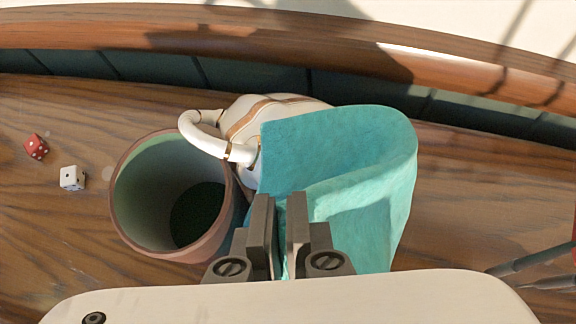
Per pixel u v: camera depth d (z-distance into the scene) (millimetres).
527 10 202
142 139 231
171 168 271
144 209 262
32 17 279
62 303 78
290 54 268
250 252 119
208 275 110
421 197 295
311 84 348
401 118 251
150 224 266
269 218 136
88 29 275
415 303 71
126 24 267
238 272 112
